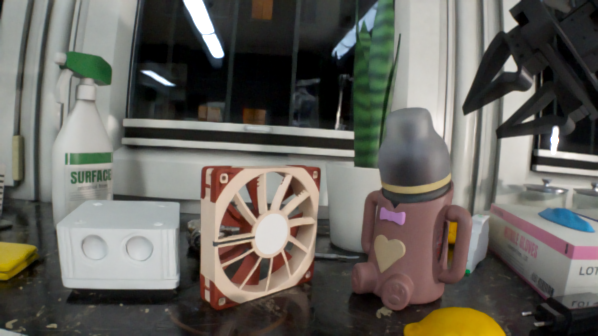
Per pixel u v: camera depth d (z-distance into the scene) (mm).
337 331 246
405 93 611
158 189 564
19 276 256
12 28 493
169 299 273
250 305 280
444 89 639
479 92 265
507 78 225
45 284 255
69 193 395
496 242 446
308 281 342
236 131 576
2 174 358
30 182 542
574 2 218
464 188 656
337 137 600
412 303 291
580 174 610
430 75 612
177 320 240
